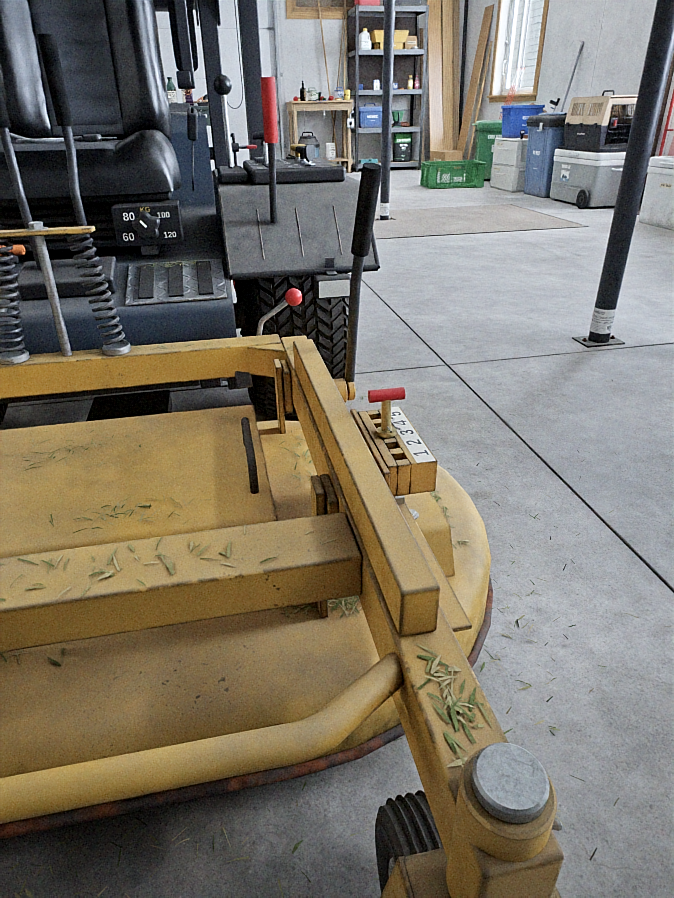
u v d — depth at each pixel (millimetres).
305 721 394
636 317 2381
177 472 885
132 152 1149
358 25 7339
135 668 685
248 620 746
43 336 1067
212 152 1816
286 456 971
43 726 623
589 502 1279
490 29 7370
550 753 785
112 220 1232
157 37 1468
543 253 3446
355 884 656
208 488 845
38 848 695
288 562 549
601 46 5430
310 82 7989
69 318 1066
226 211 1199
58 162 1127
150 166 1163
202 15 1643
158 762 370
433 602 455
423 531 799
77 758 614
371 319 2422
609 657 919
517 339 2182
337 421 691
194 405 1740
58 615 517
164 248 1332
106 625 533
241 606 554
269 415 1572
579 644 943
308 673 674
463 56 8044
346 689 427
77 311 1071
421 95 8174
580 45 5675
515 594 1039
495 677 891
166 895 650
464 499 973
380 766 774
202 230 1523
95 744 617
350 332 882
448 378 1879
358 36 7395
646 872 661
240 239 1187
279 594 556
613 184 4786
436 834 507
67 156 1019
